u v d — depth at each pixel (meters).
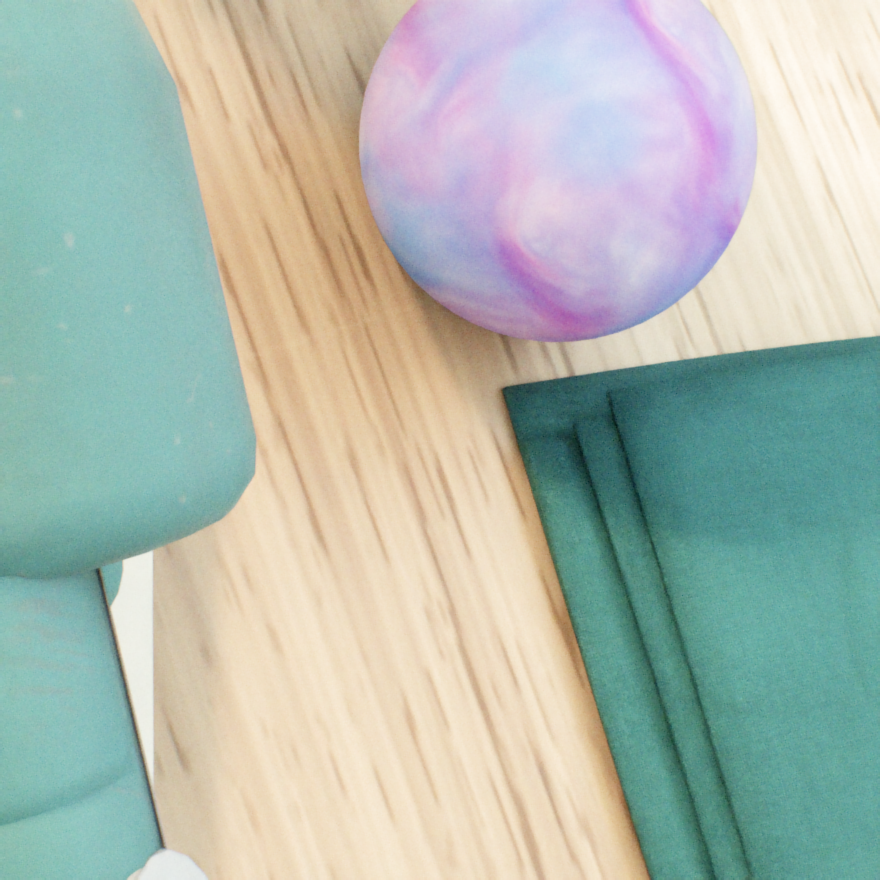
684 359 0.254
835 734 0.241
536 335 0.229
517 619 0.235
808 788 0.238
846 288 0.269
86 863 0.096
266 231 0.236
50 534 0.094
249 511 0.226
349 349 0.236
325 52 0.247
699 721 0.236
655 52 0.218
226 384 0.101
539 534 0.240
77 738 0.096
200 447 0.099
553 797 0.231
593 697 0.236
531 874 0.227
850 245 0.271
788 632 0.243
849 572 0.249
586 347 0.250
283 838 0.216
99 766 0.097
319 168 0.242
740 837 0.233
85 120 0.096
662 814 0.233
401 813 0.223
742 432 0.249
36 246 0.094
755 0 0.277
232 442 0.101
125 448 0.096
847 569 0.249
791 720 0.239
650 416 0.244
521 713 0.232
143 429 0.097
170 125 0.101
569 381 0.246
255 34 0.243
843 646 0.245
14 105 0.094
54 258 0.095
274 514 0.227
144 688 0.205
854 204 0.274
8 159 0.094
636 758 0.233
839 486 0.252
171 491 0.097
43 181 0.095
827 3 0.282
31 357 0.094
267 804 0.217
